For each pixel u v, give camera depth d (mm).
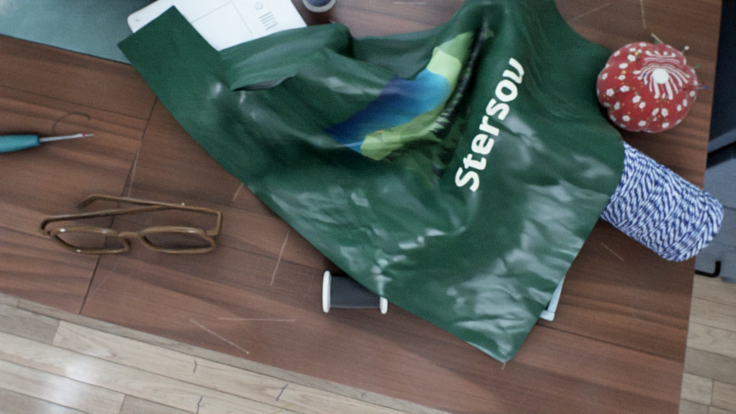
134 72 417
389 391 364
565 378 365
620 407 361
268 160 396
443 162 369
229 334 372
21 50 422
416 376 366
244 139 399
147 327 373
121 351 1100
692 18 428
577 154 337
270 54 366
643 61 367
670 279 381
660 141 404
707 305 1121
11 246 386
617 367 367
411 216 345
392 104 340
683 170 399
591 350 370
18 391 1082
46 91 414
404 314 375
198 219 391
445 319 364
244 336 372
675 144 404
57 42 423
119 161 401
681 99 363
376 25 426
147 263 383
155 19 402
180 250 380
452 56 347
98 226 352
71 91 414
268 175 386
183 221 390
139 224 390
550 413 360
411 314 375
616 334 372
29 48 422
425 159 372
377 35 424
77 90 414
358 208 357
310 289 379
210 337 372
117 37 424
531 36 358
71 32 425
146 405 1076
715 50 422
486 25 358
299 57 363
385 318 375
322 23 427
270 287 380
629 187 341
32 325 1112
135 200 369
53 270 382
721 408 1076
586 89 407
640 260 384
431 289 362
